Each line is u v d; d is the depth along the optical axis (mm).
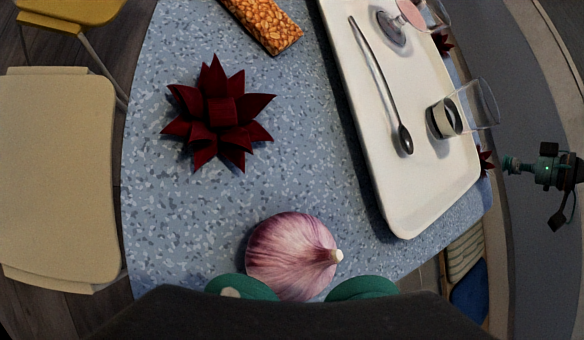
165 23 152
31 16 186
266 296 67
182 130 129
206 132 130
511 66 910
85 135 252
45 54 434
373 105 261
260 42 199
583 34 615
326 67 243
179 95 122
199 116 139
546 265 606
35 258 100
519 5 893
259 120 176
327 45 258
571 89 686
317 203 178
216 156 146
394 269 195
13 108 141
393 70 318
